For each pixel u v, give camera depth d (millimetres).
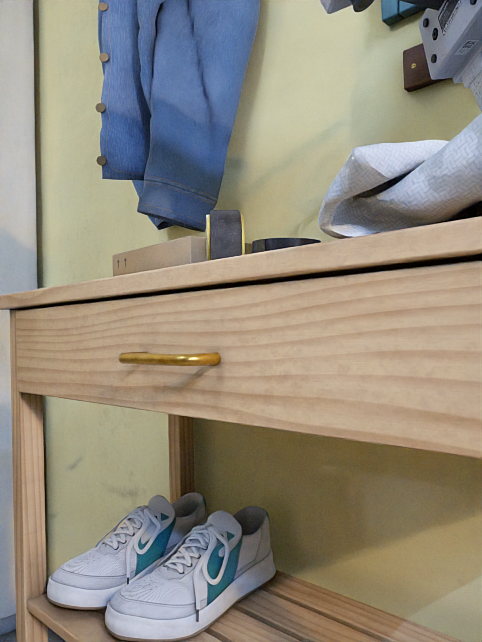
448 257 305
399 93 684
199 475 962
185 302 471
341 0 369
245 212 877
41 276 1396
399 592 689
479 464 617
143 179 876
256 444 864
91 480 1226
